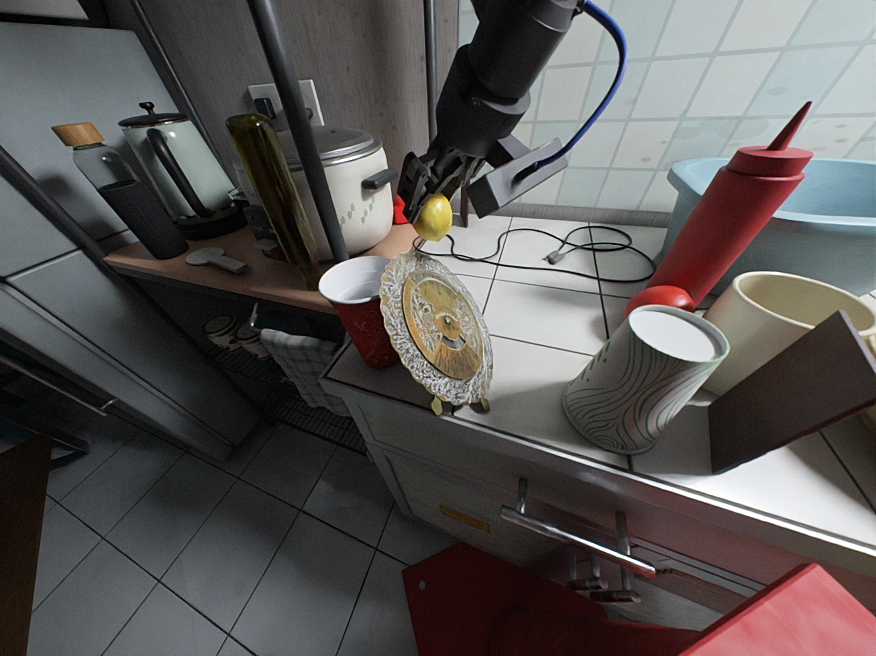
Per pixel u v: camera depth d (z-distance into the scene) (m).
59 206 0.513
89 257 0.593
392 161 0.618
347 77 0.538
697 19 0.354
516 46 0.180
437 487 0.458
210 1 0.534
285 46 0.202
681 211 0.377
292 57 0.548
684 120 0.417
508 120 0.221
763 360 0.214
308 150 0.244
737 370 0.230
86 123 0.417
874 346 0.203
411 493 0.587
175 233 0.545
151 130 0.468
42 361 0.764
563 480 0.270
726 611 0.363
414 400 0.273
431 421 0.269
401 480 0.538
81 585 0.809
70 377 0.810
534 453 0.237
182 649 0.701
